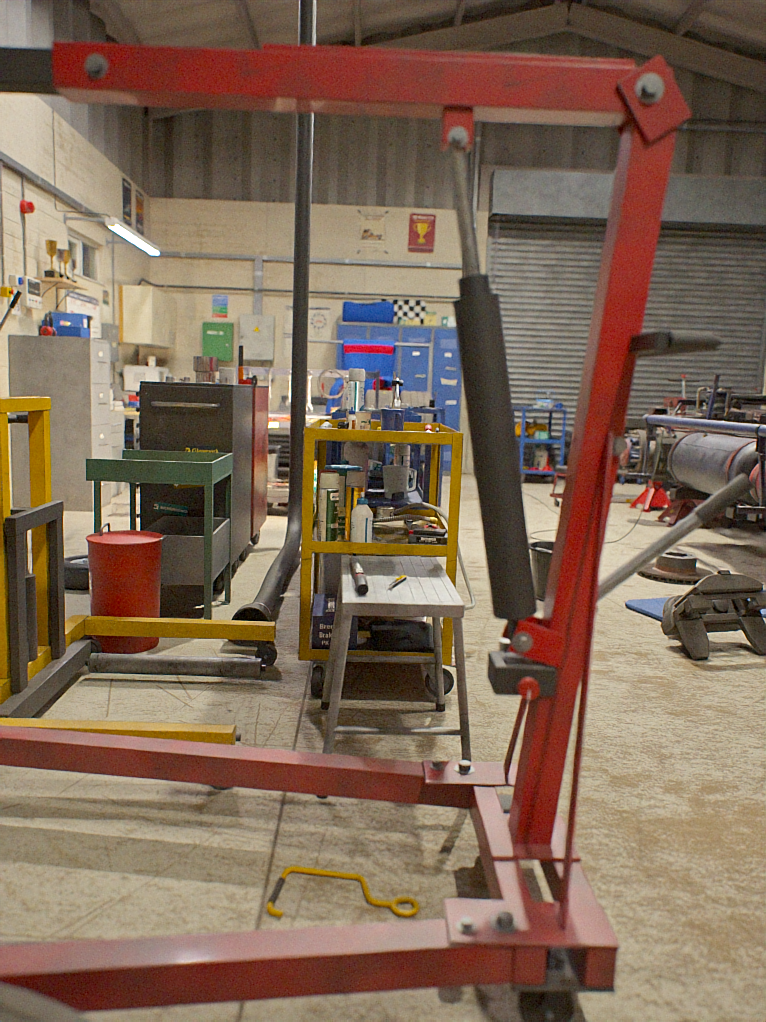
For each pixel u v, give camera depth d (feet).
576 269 33.275
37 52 4.255
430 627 9.585
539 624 4.962
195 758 6.004
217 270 32.836
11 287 20.069
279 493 20.748
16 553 7.405
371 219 32.602
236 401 12.681
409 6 30.244
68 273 23.866
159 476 10.625
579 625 4.721
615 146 32.620
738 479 4.952
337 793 5.911
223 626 9.608
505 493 4.589
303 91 4.277
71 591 12.838
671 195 31.551
